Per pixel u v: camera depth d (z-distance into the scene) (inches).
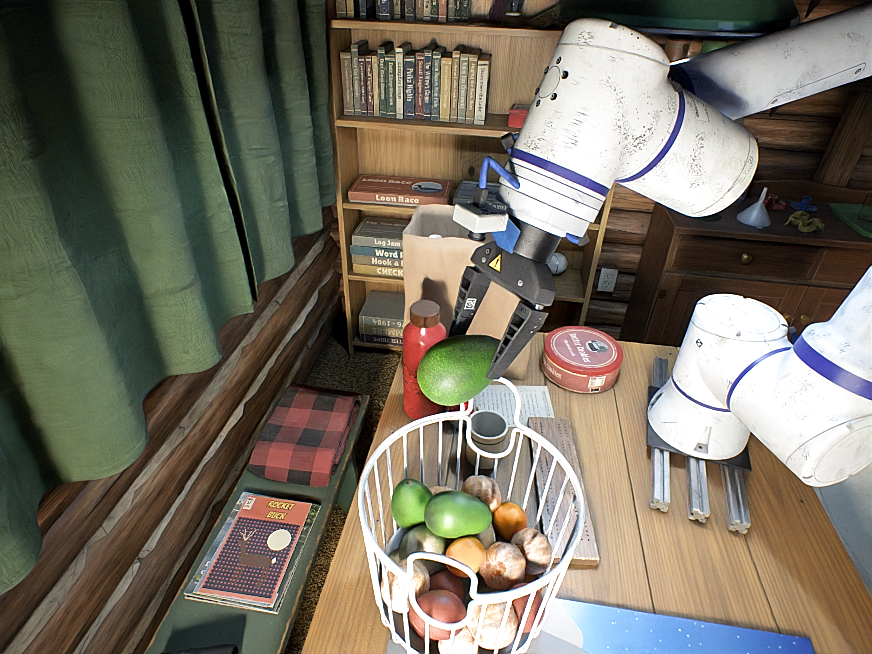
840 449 31.76
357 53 75.32
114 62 32.72
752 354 36.42
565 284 91.47
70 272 30.47
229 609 45.16
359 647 31.48
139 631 54.59
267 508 52.73
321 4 64.57
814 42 24.71
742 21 26.95
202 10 44.91
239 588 46.03
